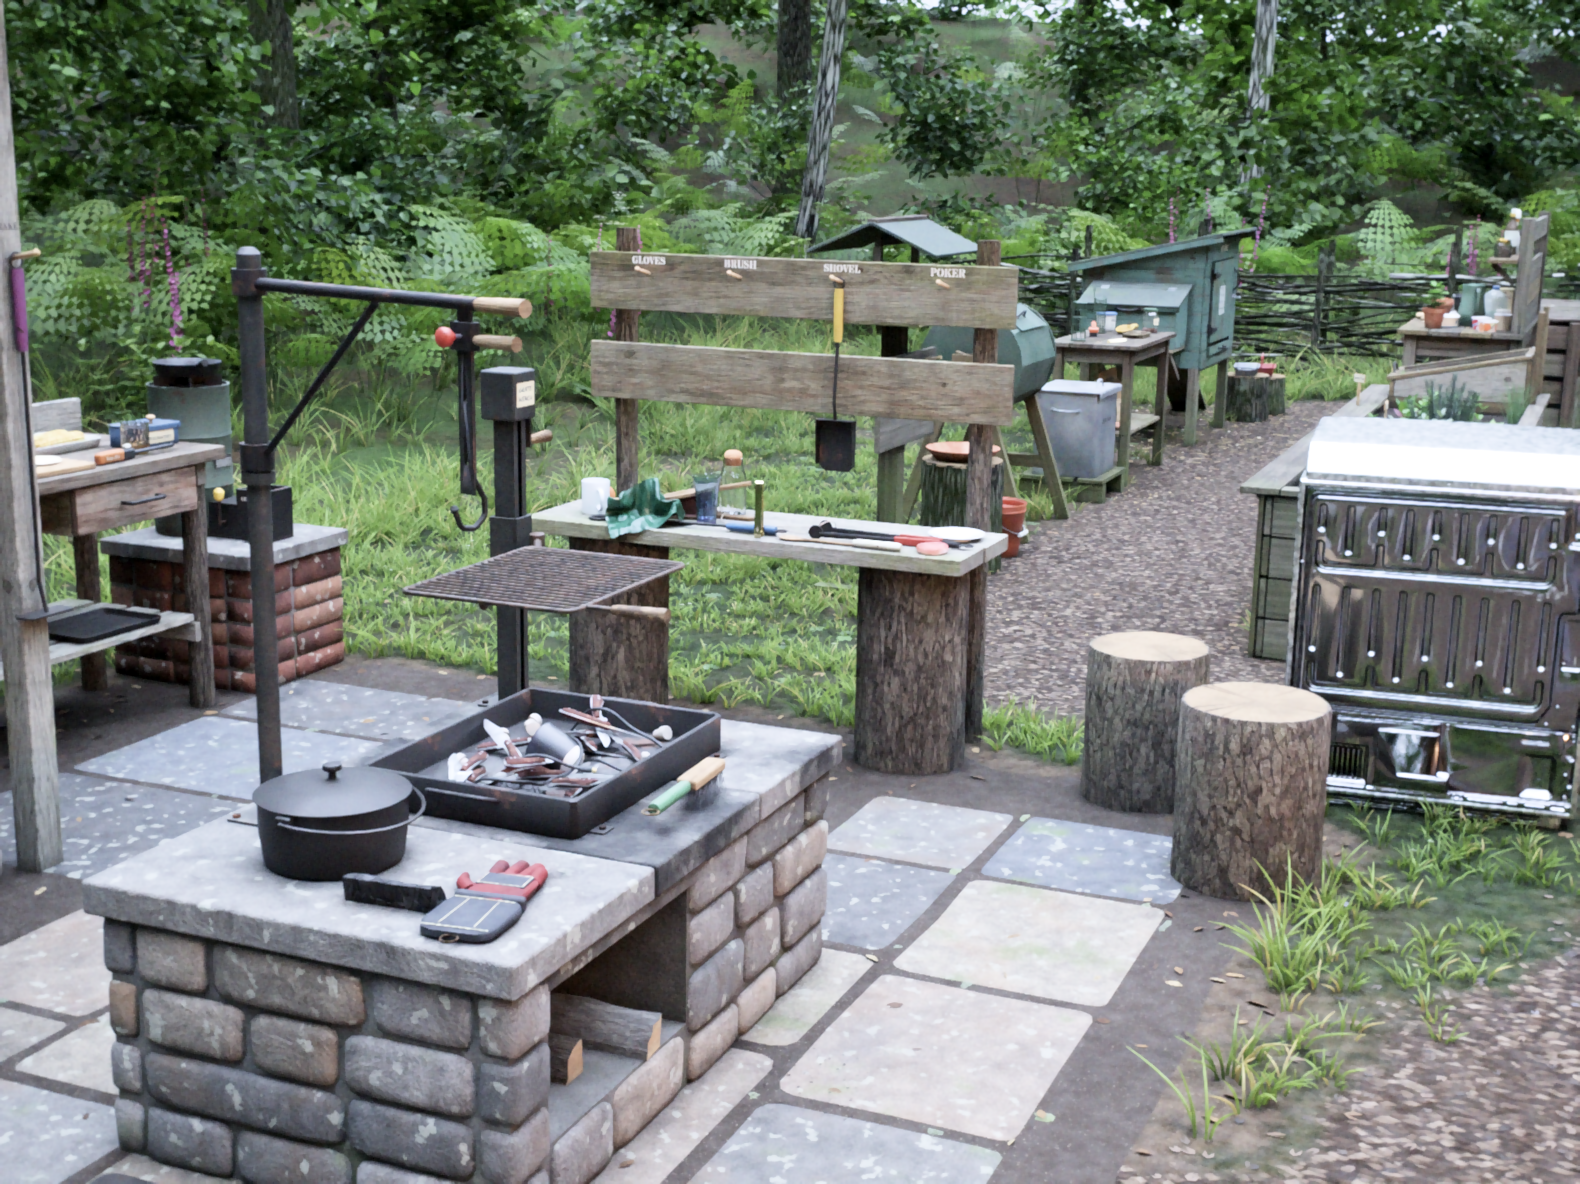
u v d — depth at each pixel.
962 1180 3.341
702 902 3.611
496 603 3.547
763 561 8.085
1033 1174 3.368
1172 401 13.517
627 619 5.790
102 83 16.992
